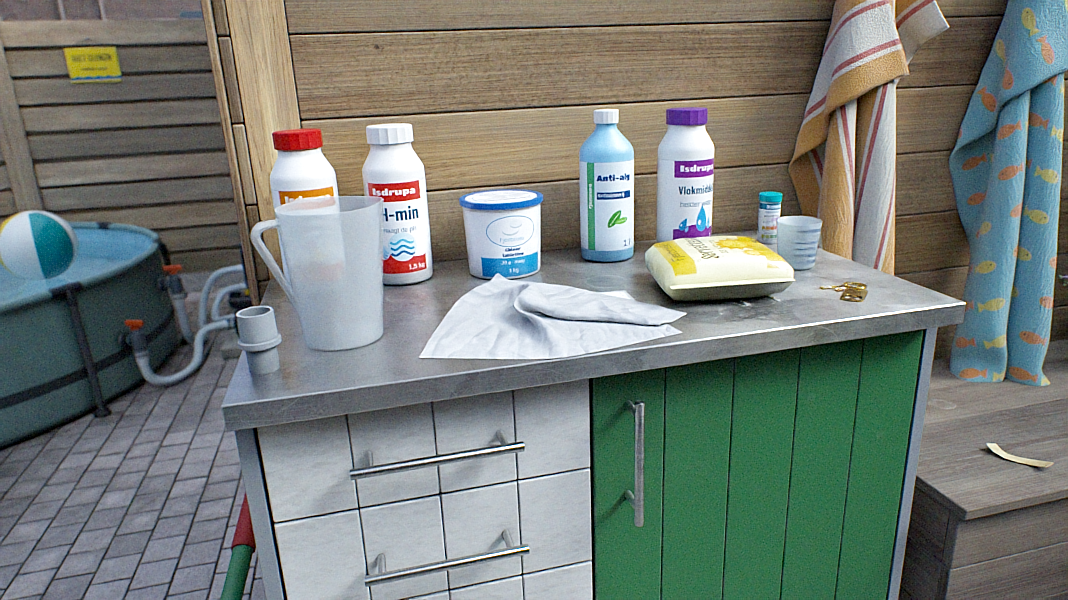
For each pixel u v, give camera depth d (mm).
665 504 916
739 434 914
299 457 770
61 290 2475
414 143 1126
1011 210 1303
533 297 898
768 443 930
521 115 1156
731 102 1243
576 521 888
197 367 2991
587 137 1195
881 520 1025
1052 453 1129
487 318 897
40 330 2440
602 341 811
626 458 879
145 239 3455
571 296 972
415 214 1035
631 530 914
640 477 839
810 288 972
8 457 2358
